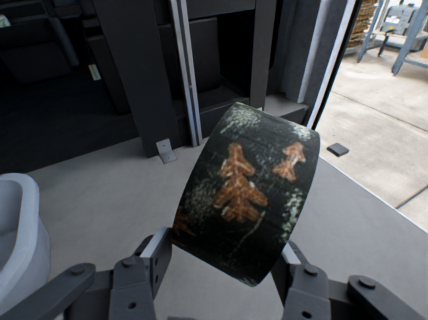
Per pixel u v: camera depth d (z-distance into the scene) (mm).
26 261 268
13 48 984
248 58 553
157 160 568
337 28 571
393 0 2769
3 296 241
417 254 345
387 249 355
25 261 267
